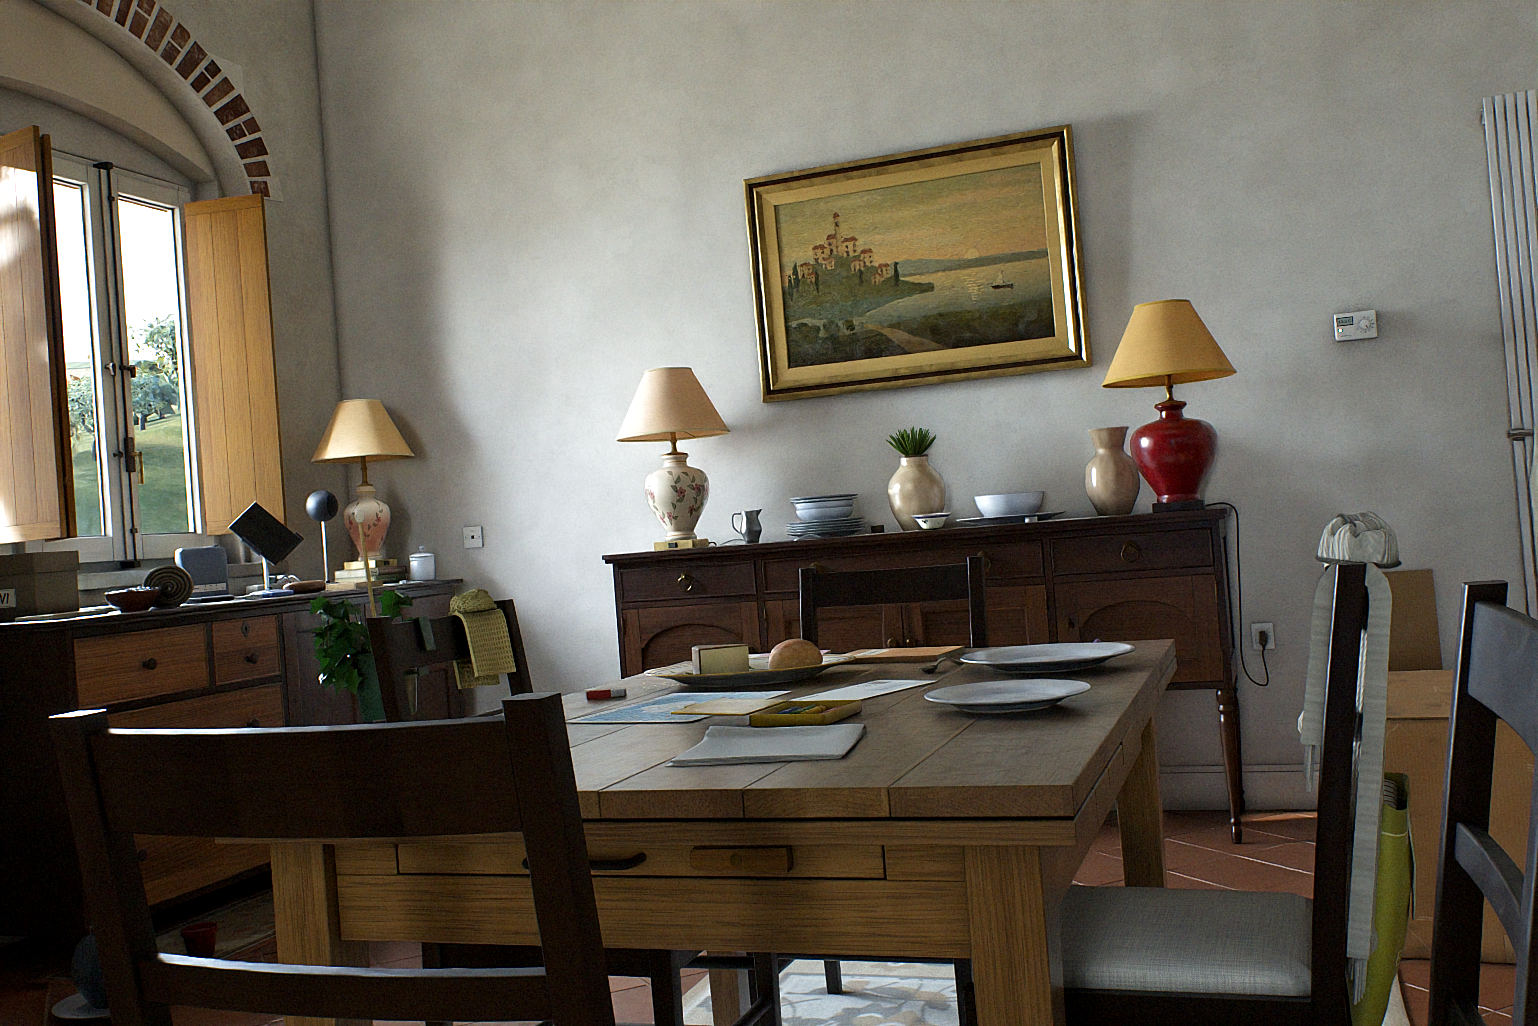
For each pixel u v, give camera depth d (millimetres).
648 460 5230
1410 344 4348
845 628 4465
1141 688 1862
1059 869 1496
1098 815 1813
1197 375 4456
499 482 5445
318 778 933
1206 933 1701
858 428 4953
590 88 5300
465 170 5487
